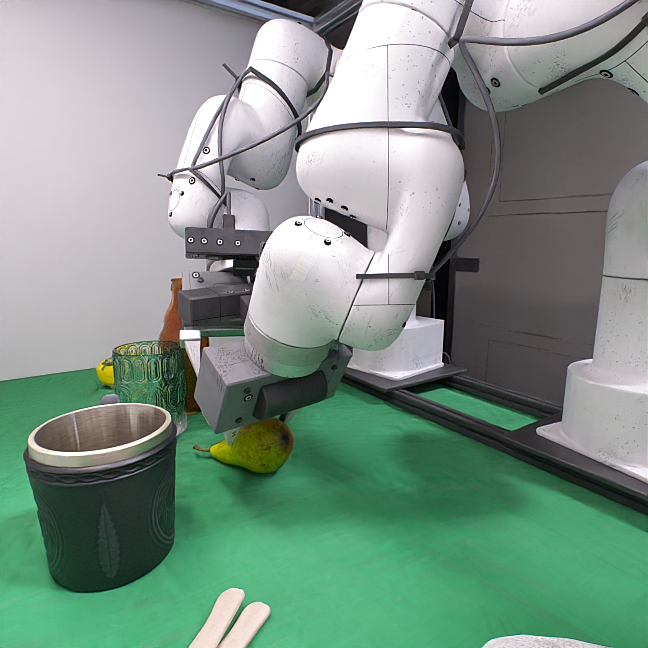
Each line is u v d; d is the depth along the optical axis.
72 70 0.740
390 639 0.270
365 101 0.309
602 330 0.446
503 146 1.320
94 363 0.828
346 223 2.165
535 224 1.275
